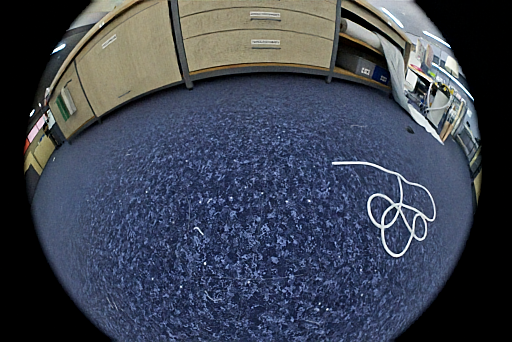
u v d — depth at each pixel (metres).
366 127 0.445
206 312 0.122
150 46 0.439
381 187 0.261
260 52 0.635
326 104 0.562
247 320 0.116
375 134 0.415
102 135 0.536
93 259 0.119
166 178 0.308
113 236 0.187
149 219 0.233
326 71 0.743
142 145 0.407
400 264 0.118
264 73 0.947
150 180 0.304
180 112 0.546
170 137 0.423
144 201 0.262
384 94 0.955
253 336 0.090
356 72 0.777
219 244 0.211
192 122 0.475
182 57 0.574
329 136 0.398
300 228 0.226
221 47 0.581
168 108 0.599
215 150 0.367
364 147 0.363
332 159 0.333
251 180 0.301
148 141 0.420
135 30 0.310
